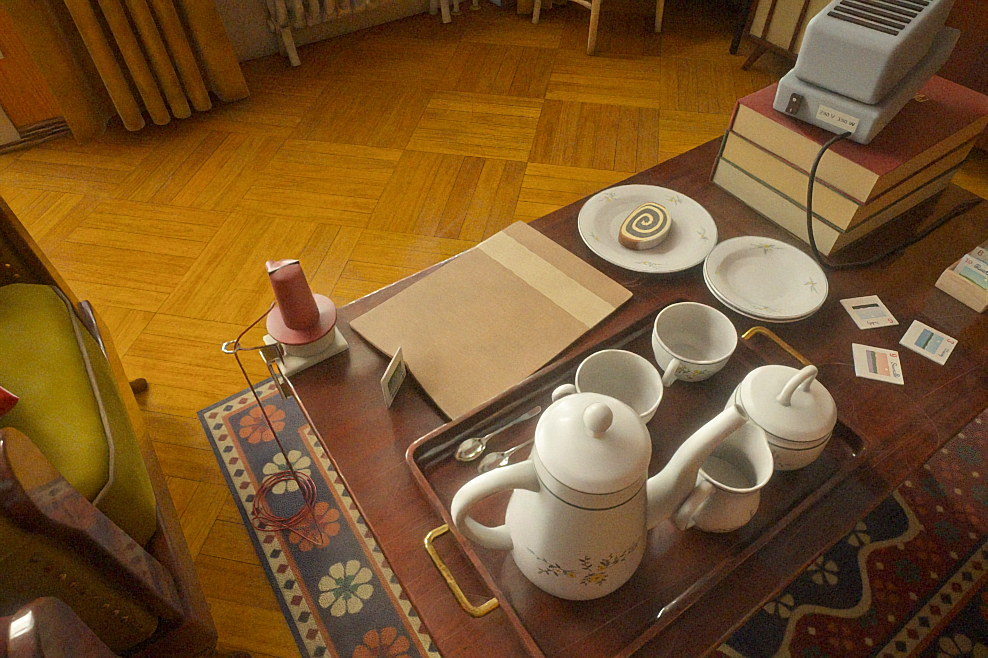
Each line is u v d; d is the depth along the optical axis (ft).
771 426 1.865
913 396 2.261
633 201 2.983
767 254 2.680
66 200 5.777
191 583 2.740
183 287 5.000
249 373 4.416
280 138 6.458
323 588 3.406
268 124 6.643
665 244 2.792
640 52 7.707
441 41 7.951
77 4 5.486
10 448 1.716
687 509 1.655
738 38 7.509
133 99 6.281
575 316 2.516
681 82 7.192
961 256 2.760
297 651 3.211
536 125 6.592
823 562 3.481
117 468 2.535
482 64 7.523
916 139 2.568
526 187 5.862
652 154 6.215
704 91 7.049
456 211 5.628
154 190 5.871
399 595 3.378
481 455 2.090
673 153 6.224
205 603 2.804
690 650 1.705
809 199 2.563
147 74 6.119
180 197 5.796
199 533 3.635
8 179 6.006
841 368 2.348
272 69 7.475
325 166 6.115
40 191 5.873
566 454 1.342
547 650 1.690
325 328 2.297
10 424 2.457
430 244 5.329
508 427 2.132
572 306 2.553
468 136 6.458
